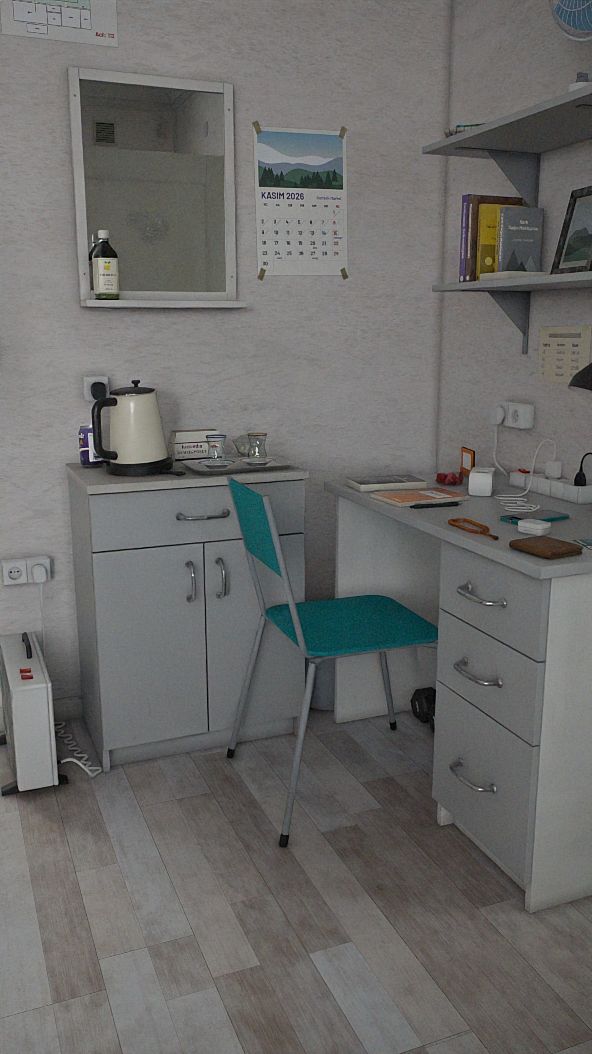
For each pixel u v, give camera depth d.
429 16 2.682
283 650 2.493
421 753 2.489
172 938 1.737
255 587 2.295
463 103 2.687
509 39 2.455
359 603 2.381
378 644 2.073
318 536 2.911
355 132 2.671
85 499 2.258
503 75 2.494
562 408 2.381
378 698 2.717
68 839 2.074
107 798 2.255
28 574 2.537
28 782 2.237
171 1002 1.573
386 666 2.546
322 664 2.724
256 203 2.602
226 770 2.396
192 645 2.385
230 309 2.640
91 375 2.528
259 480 2.345
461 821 1.998
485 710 1.865
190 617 2.365
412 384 2.925
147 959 1.680
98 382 2.475
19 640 2.506
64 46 2.325
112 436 2.320
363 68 2.639
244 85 2.519
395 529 2.613
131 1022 1.527
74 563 2.583
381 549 2.609
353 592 2.604
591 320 2.246
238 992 1.596
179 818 2.162
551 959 1.678
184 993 1.594
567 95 1.825
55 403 2.506
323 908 1.826
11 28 2.269
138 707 2.363
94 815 2.176
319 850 2.029
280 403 2.763
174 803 2.230
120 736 2.361
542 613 1.659
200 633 2.386
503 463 2.655
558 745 1.741
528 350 2.496
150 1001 1.575
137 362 2.569
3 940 1.733
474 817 1.944
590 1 1.836
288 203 2.638
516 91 2.446
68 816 2.172
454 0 2.685
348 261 2.749
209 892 1.879
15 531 2.539
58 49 2.321
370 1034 1.501
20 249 2.388
